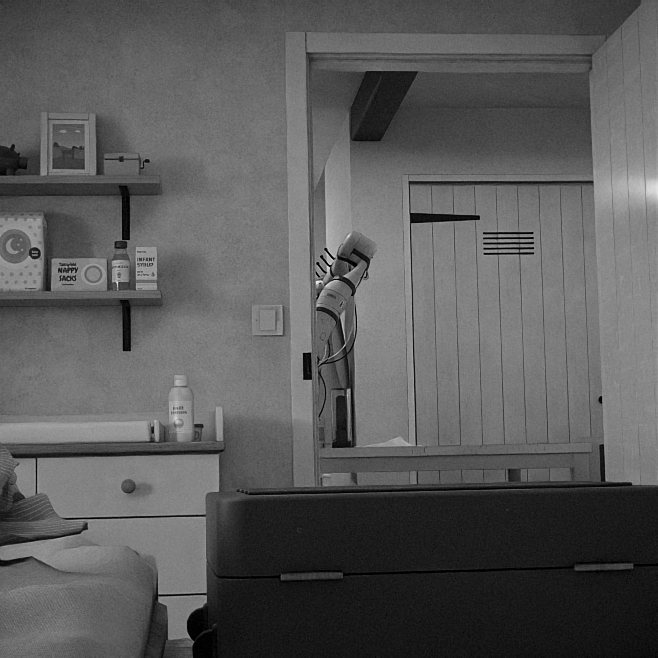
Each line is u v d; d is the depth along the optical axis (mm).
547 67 4162
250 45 3983
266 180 3949
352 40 3998
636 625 1623
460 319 5952
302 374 3889
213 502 1662
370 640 1582
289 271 3916
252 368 3892
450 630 1595
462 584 1602
